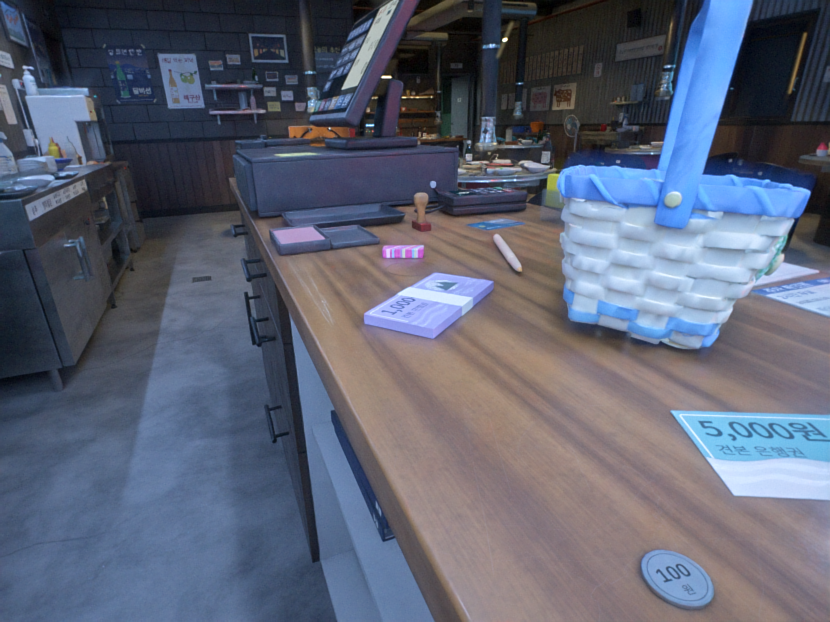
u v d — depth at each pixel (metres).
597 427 0.267
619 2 7.153
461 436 0.263
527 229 0.747
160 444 1.747
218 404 1.988
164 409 1.964
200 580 1.217
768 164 3.676
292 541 1.323
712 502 0.214
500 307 0.441
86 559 1.287
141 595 1.183
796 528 0.199
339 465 0.874
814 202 5.229
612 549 0.192
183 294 3.318
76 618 1.132
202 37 5.730
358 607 1.024
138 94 5.700
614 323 0.358
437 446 0.256
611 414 0.279
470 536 0.200
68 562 1.280
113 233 3.367
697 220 0.297
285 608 1.140
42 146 3.757
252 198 0.882
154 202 6.166
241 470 1.602
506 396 0.300
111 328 2.785
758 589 0.174
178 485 1.544
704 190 0.289
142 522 1.403
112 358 2.418
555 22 8.432
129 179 4.581
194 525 1.386
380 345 0.374
